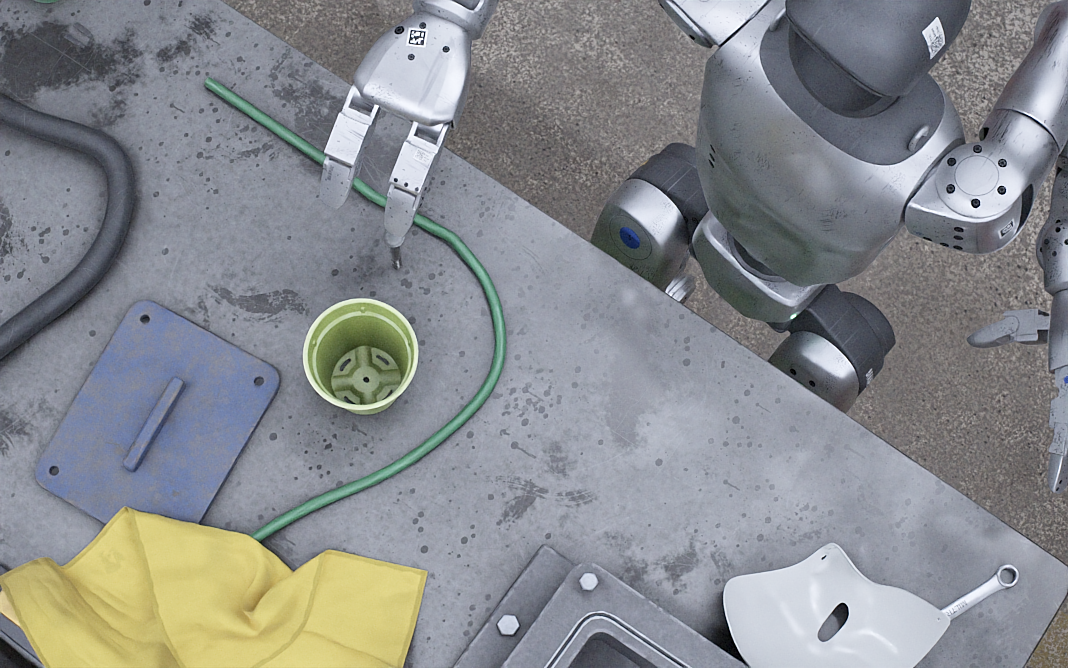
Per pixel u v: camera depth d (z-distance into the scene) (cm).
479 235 161.1
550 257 160.4
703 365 157.1
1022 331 150.9
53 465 153.9
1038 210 256.9
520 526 152.8
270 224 161.6
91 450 154.3
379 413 156.1
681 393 156.3
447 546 152.3
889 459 154.2
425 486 154.0
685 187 181.9
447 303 159.2
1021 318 151.2
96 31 168.0
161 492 153.1
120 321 158.9
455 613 150.5
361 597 150.8
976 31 266.2
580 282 159.6
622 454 154.7
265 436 155.5
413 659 149.3
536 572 150.3
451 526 152.9
